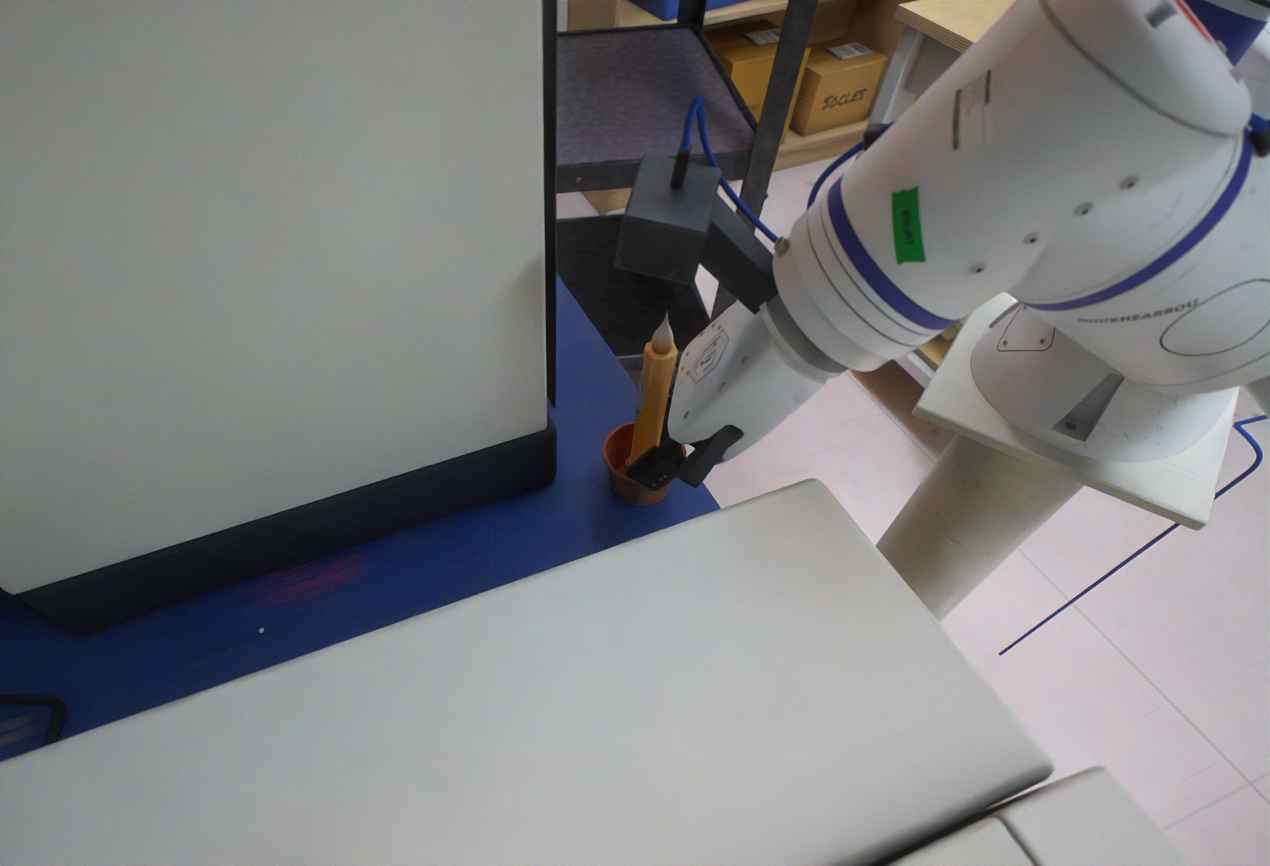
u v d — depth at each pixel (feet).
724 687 1.093
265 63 0.911
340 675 1.121
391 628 1.172
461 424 1.603
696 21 5.341
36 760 1.051
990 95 0.873
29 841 0.983
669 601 1.186
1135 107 0.789
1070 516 5.216
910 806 0.981
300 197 1.063
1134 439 1.819
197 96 0.911
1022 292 1.076
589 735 1.054
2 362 1.088
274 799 1.009
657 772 1.019
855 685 1.089
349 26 0.914
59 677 1.629
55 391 1.159
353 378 1.378
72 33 0.817
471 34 0.976
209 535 1.586
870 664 1.109
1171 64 0.752
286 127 0.979
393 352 1.365
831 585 1.196
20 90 0.839
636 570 1.224
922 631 1.140
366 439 1.525
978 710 1.060
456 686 1.106
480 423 1.625
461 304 1.336
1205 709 4.330
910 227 0.987
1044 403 1.883
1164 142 0.809
